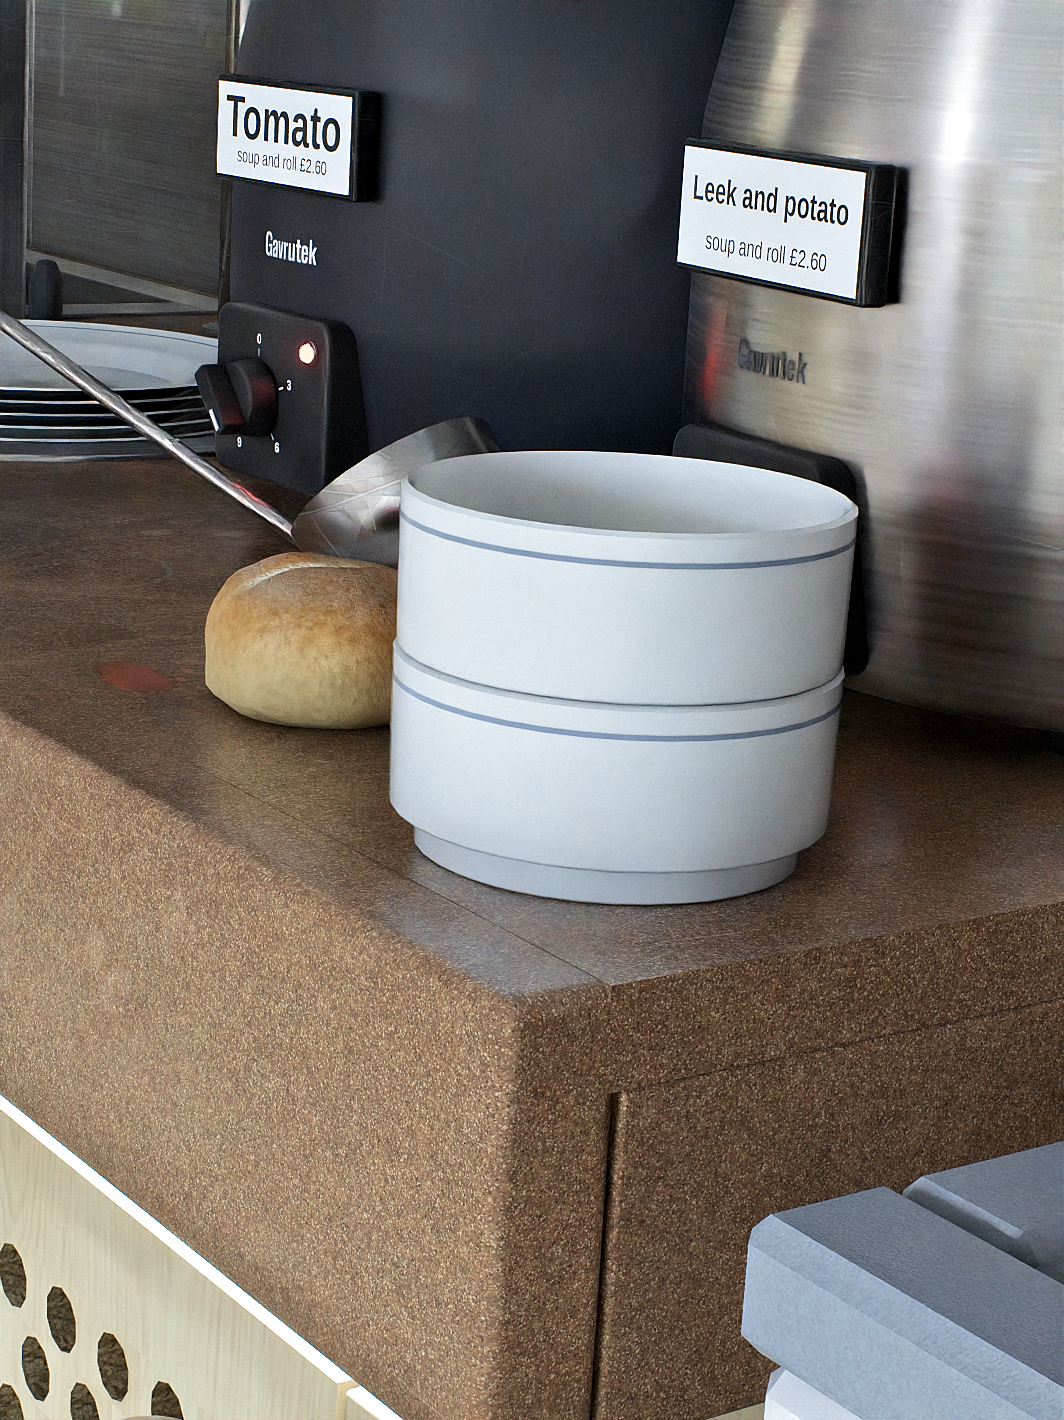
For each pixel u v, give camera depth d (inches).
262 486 55.21
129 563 47.80
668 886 31.93
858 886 33.07
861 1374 25.37
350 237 48.76
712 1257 31.14
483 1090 29.11
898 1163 32.44
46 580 46.20
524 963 29.90
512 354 47.95
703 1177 30.78
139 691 39.76
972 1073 32.78
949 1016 32.35
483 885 32.34
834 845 34.58
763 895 32.55
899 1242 26.16
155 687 39.91
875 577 38.32
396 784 33.13
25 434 58.93
